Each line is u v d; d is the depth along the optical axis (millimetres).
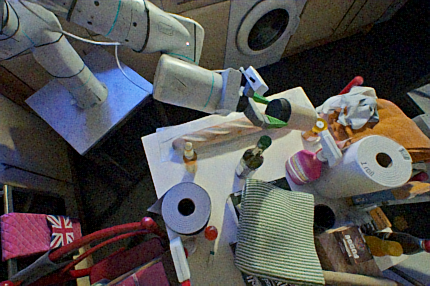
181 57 496
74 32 970
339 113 812
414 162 713
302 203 569
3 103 989
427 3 2229
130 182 1489
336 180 613
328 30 1735
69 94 936
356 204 688
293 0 1267
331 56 1942
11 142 948
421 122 1030
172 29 452
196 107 472
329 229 601
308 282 467
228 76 445
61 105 915
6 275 707
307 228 547
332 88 1810
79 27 960
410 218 1428
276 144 812
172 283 692
